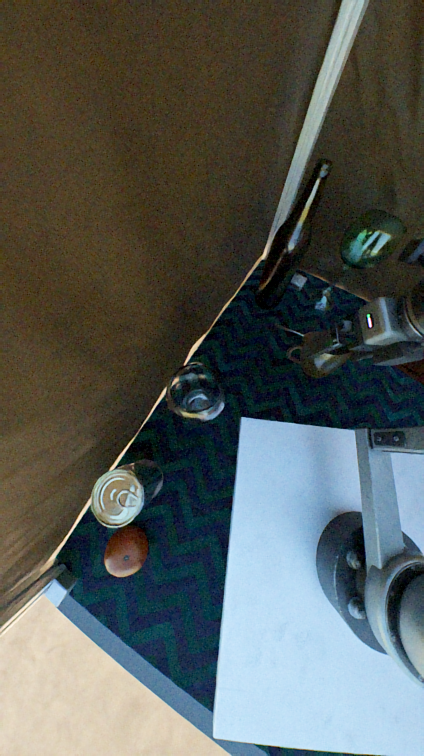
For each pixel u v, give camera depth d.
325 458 0.320
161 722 0.690
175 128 0.111
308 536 0.278
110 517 0.208
